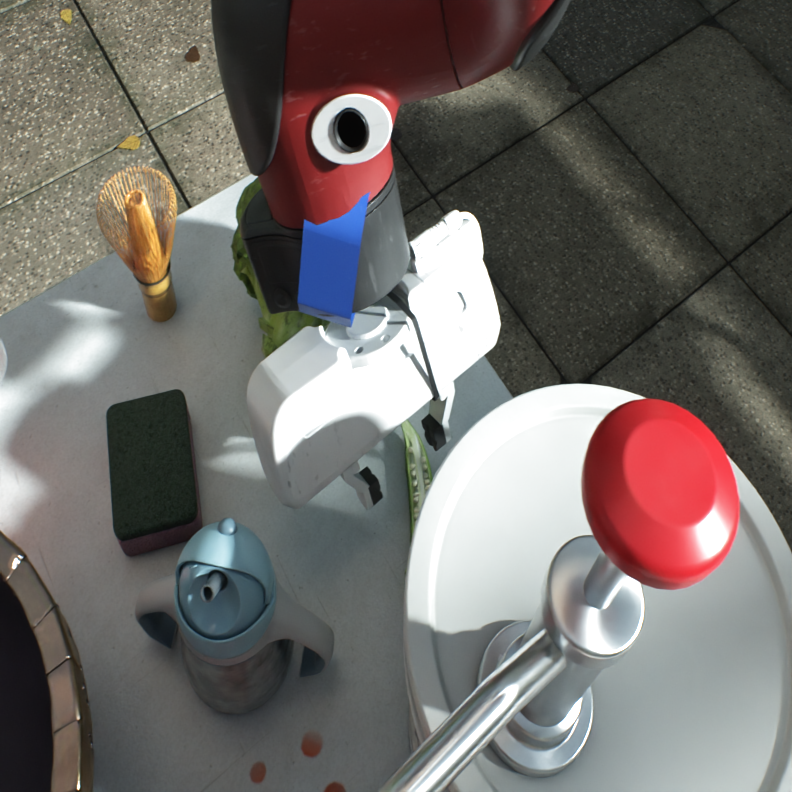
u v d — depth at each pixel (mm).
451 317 561
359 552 623
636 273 1737
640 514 223
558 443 453
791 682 401
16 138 1793
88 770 423
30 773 491
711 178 1876
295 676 579
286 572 612
